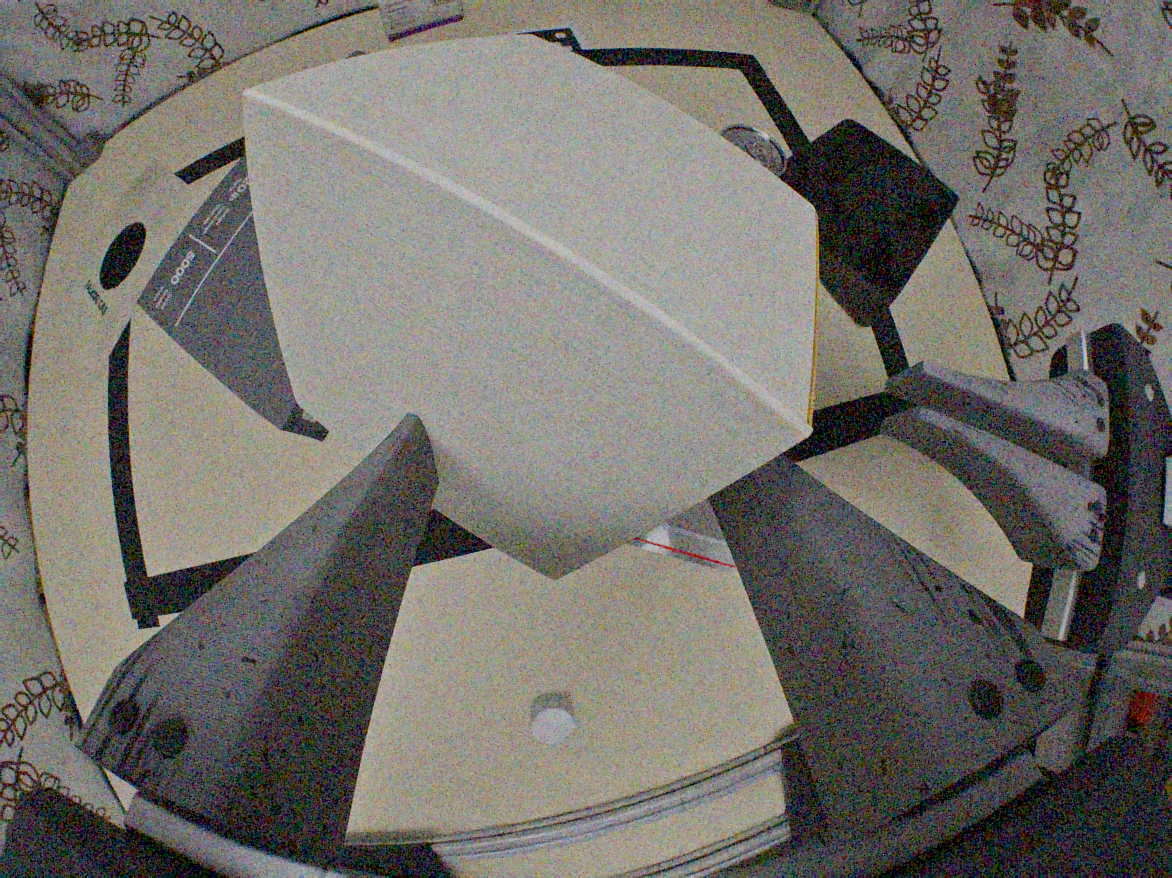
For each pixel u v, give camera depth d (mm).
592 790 291
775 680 315
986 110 272
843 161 349
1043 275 293
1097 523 71
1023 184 273
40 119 161
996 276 362
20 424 238
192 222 238
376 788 272
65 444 259
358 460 298
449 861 252
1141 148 115
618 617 307
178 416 282
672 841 292
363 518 61
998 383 84
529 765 289
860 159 350
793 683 53
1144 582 58
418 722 284
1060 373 103
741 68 378
